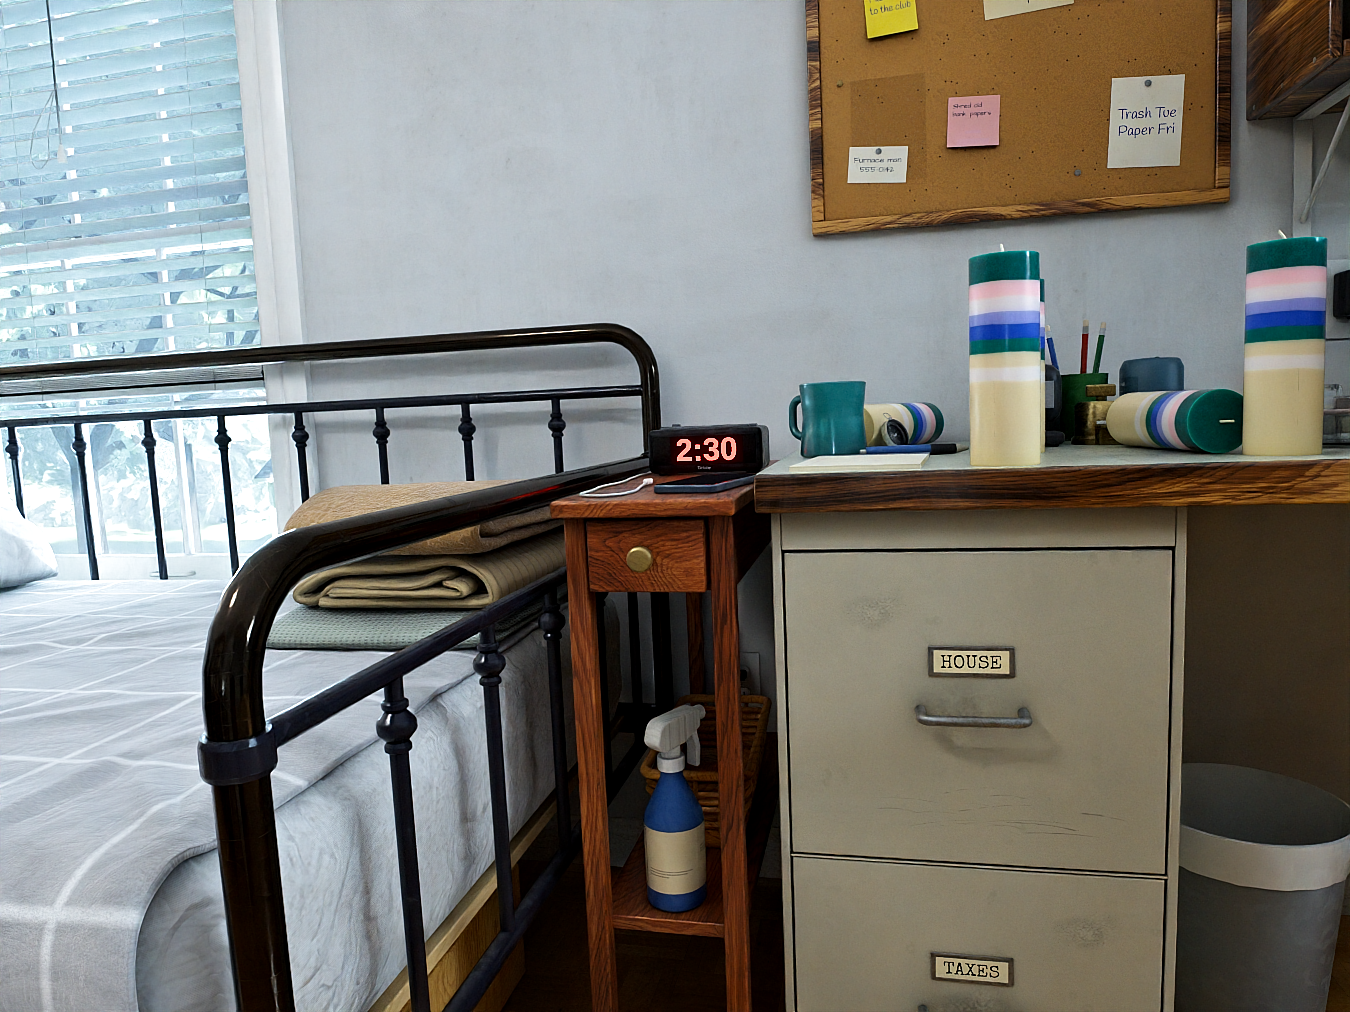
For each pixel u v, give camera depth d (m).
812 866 0.908
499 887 0.855
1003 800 0.858
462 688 0.924
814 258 1.432
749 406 1.482
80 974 0.506
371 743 0.758
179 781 0.655
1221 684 1.368
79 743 0.749
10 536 1.504
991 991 0.882
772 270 1.448
